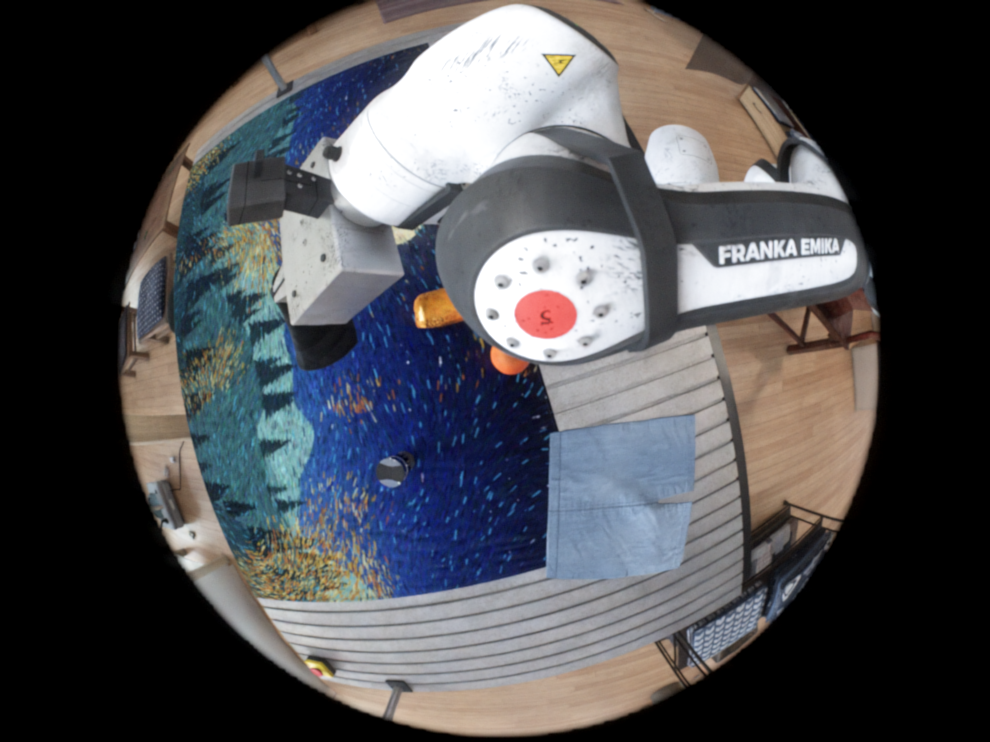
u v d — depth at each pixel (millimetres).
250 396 757
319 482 744
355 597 723
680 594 729
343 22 1658
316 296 254
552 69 149
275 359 763
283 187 199
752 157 1557
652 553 730
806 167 133
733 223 120
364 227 259
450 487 746
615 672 1353
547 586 730
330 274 239
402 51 831
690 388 774
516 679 705
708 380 775
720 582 724
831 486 1419
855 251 111
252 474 743
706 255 128
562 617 723
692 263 132
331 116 811
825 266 122
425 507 742
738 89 1611
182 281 778
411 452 750
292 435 751
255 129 814
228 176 802
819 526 1008
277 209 205
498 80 154
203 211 794
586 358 167
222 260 781
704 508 741
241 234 786
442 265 164
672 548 732
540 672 707
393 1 1674
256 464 745
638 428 752
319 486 743
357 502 742
